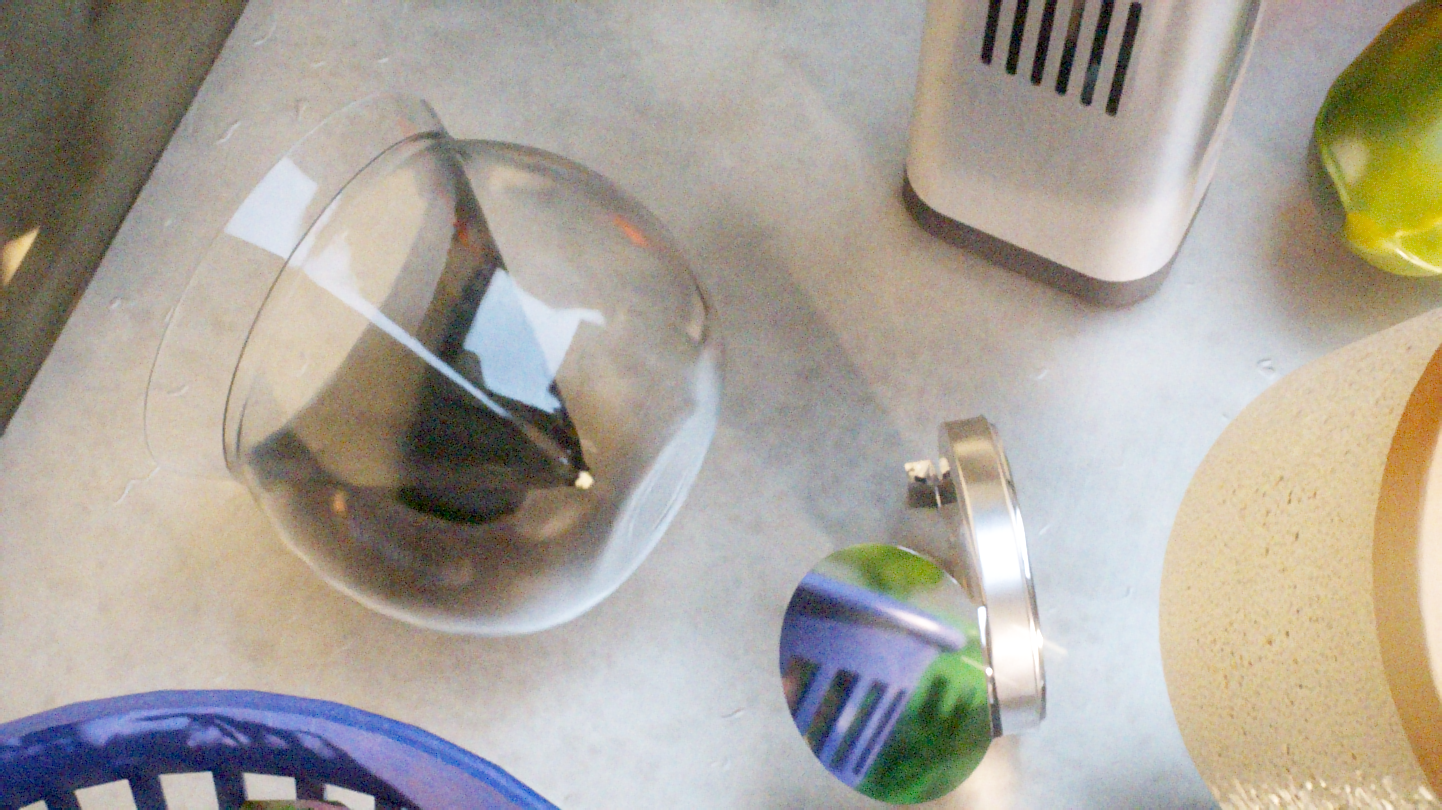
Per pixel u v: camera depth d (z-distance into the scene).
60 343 0.695
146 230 0.713
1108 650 0.660
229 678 0.651
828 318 0.704
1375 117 0.674
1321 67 0.747
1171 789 0.642
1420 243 0.678
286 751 0.567
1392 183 0.671
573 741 0.645
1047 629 0.662
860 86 0.741
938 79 0.660
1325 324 0.707
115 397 0.688
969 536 0.597
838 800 0.639
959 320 0.705
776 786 0.640
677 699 0.651
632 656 0.656
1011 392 0.694
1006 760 0.645
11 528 0.669
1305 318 0.707
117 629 0.656
